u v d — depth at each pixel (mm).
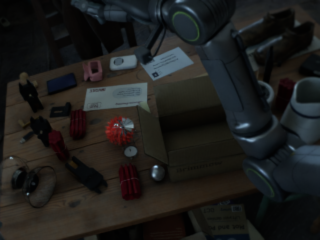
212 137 942
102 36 1462
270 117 549
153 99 1084
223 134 941
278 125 551
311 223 1470
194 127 977
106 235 1427
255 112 532
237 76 496
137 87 1131
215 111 934
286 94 887
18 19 3125
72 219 877
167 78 1131
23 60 2692
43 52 2703
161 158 819
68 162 996
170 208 842
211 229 1509
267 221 1518
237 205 1557
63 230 863
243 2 2586
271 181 558
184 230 1449
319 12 2343
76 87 1196
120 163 956
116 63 1210
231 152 792
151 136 842
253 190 834
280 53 1042
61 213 895
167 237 1432
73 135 1039
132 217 847
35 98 1115
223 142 738
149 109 999
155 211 845
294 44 1045
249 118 538
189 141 950
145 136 819
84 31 1414
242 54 484
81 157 998
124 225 854
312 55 1024
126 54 1255
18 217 913
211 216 1547
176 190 869
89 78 1212
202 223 1375
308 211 1506
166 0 486
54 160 1011
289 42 1037
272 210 1544
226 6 442
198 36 454
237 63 486
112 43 1511
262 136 546
